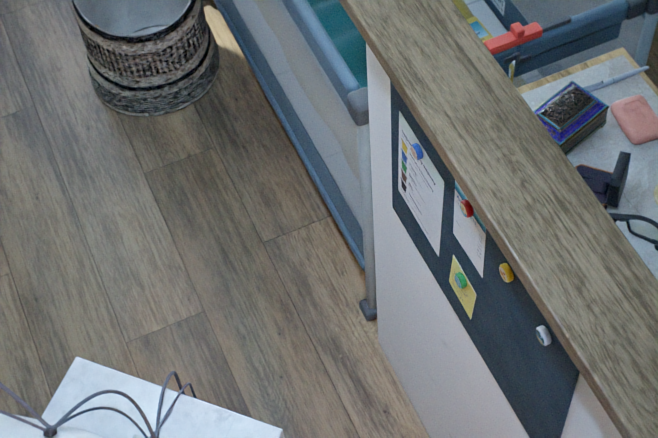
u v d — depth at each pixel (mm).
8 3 3262
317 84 2257
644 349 1228
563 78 1964
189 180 2850
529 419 1650
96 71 2914
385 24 1532
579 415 1455
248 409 2477
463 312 1768
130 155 2909
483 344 1730
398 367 2447
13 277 2717
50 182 2876
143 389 1654
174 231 2763
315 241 2719
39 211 2825
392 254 2100
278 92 2660
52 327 2630
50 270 2722
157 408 1635
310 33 2086
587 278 1284
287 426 2448
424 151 1637
